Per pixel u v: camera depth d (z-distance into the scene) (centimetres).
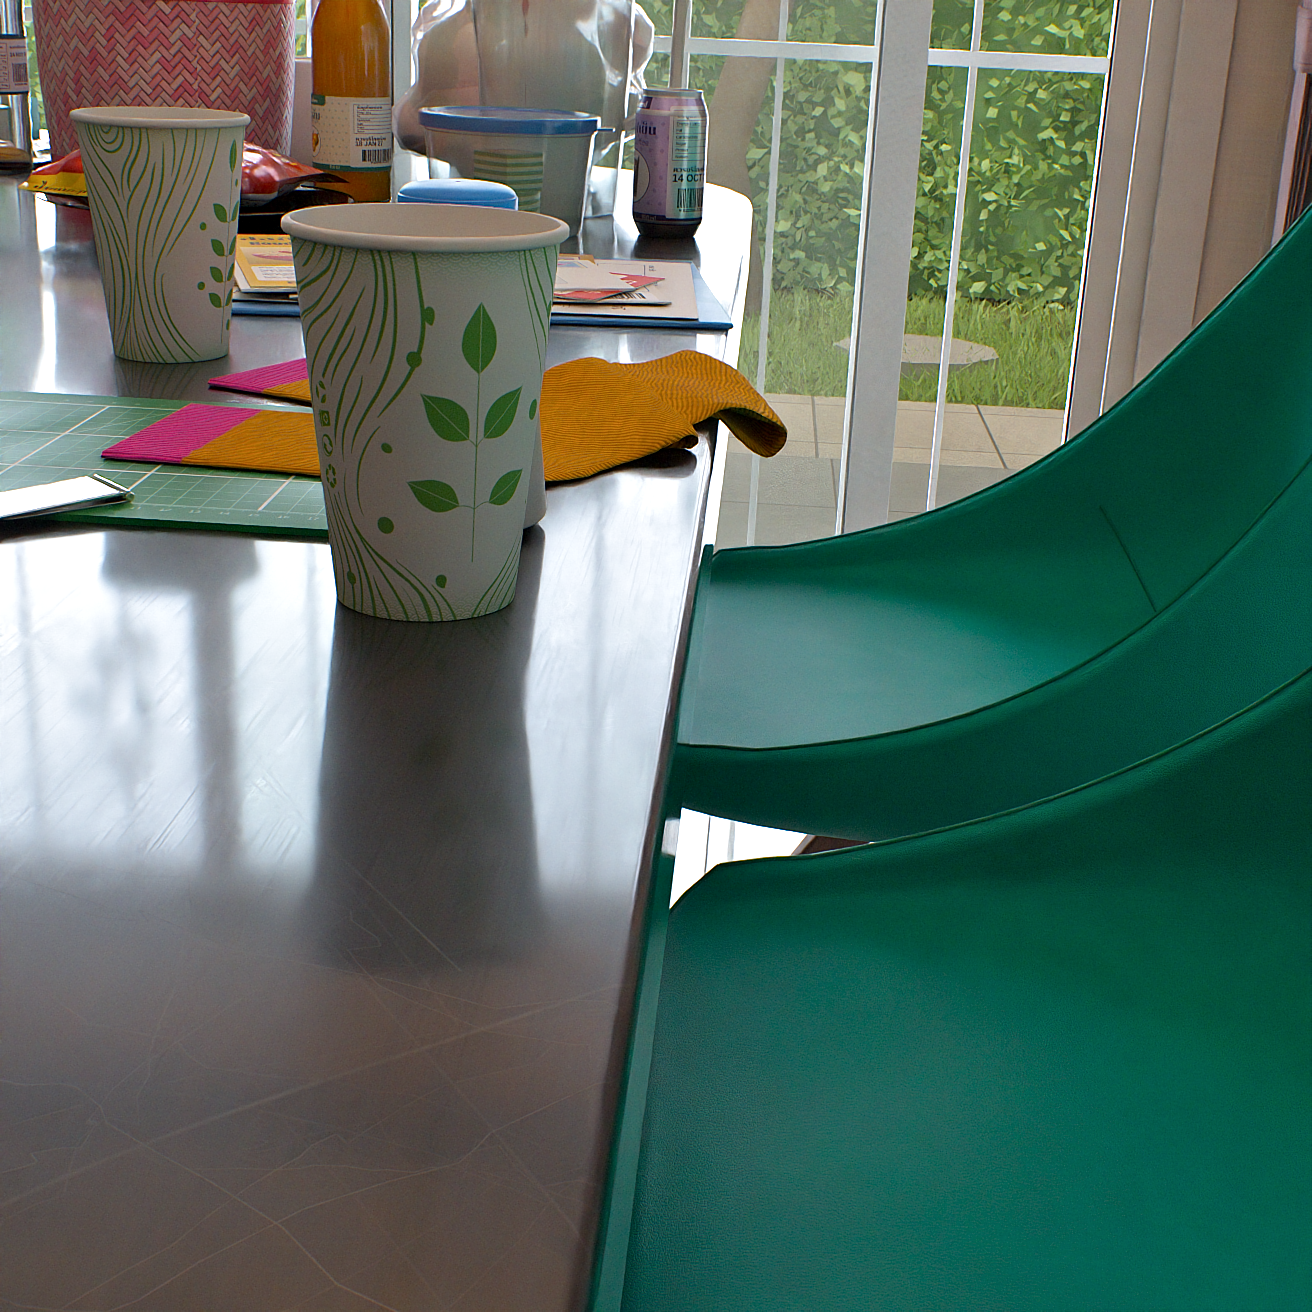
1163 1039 90.2
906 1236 75.3
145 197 82.4
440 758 43.8
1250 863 99.2
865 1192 77.9
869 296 248.5
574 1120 30.1
